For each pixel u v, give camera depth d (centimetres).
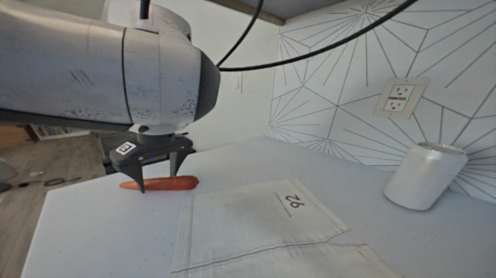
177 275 19.3
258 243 22.6
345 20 40.7
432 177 26.5
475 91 30.2
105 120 12.1
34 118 10.1
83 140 274.0
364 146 46.2
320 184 37.9
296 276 19.3
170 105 12.1
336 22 42.1
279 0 39.9
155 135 24.5
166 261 21.0
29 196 139.3
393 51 36.3
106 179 38.5
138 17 13.8
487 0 26.8
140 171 27.9
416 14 32.4
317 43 46.9
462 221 28.1
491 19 27.0
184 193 34.1
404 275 19.9
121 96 10.5
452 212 30.1
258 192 34.4
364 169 45.1
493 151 30.8
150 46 10.6
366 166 46.8
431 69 33.2
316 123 54.3
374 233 25.5
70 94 9.5
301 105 56.3
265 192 34.5
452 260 21.7
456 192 35.8
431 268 20.7
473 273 20.2
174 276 19.2
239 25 65.6
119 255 21.7
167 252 22.1
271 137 71.1
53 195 32.8
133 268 20.2
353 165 47.2
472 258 22.0
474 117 31.2
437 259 21.8
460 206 31.6
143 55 10.3
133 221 27.0
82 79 9.3
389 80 37.8
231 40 71.3
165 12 15.3
